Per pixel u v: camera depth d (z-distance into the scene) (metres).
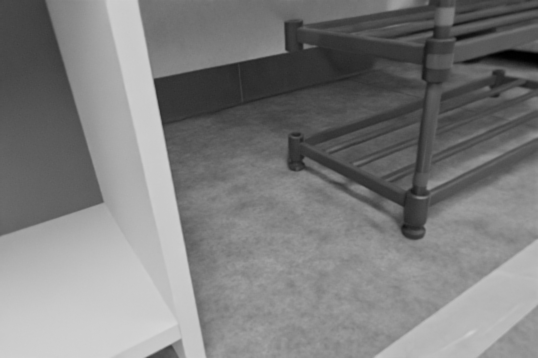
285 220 0.536
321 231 0.510
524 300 0.390
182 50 0.862
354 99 0.973
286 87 1.046
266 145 0.759
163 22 0.819
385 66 1.217
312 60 1.061
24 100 0.390
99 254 0.387
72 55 0.337
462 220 0.513
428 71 0.392
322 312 0.393
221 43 0.905
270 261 0.464
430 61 0.386
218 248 0.491
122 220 0.391
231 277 0.444
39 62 0.385
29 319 0.318
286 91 1.046
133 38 0.213
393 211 0.540
